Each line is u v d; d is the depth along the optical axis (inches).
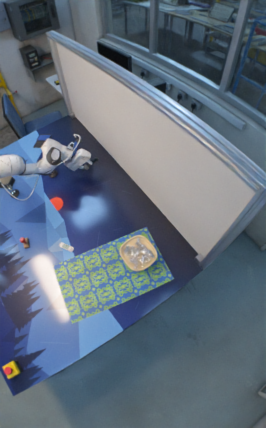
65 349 38.06
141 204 53.85
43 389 55.26
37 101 116.96
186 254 47.58
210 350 61.47
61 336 39.29
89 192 55.74
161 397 54.84
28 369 35.68
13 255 47.53
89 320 41.00
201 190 33.99
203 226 39.40
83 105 58.43
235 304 68.33
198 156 30.08
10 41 82.42
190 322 66.16
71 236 49.91
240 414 50.45
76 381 57.14
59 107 121.29
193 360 60.20
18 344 38.02
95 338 39.29
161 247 48.47
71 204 54.08
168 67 69.00
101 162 60.57
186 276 45.22
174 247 48.42
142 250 45.04
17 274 45.36
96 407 53.24
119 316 41.44
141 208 53.31
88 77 45.35
